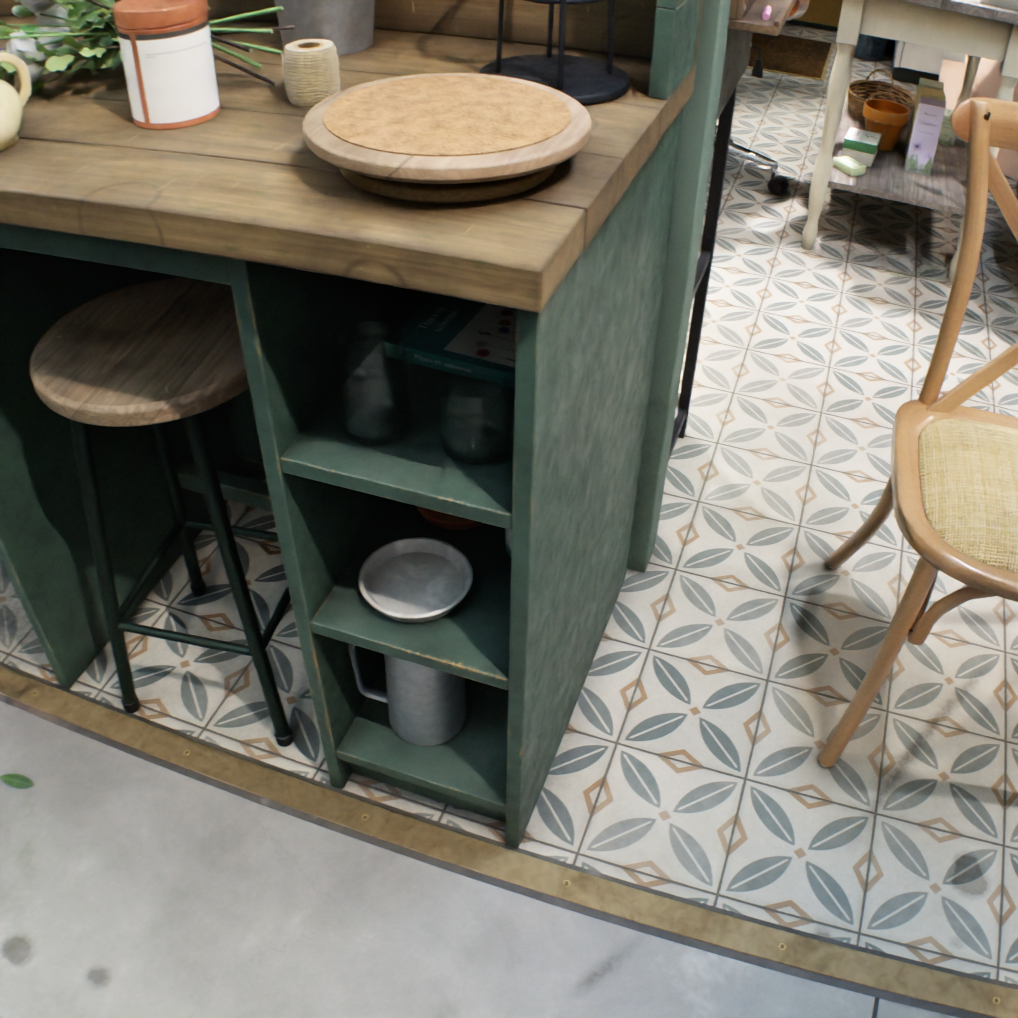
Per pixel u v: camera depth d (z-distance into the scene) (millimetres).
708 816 1374
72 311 1200
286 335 932
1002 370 1323
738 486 1927
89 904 1240
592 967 1203
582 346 941
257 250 778
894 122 2705
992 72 3170
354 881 1288
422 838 1339
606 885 1290
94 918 1225
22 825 1323
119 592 1589
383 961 1203
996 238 2874
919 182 2617
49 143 910
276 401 946
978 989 1165
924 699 1533
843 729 1385
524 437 852
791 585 1724
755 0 1292
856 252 2735
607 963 1208
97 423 1055
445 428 1021
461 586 1188
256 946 1211
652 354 1395
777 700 1532
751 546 1798
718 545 1798
